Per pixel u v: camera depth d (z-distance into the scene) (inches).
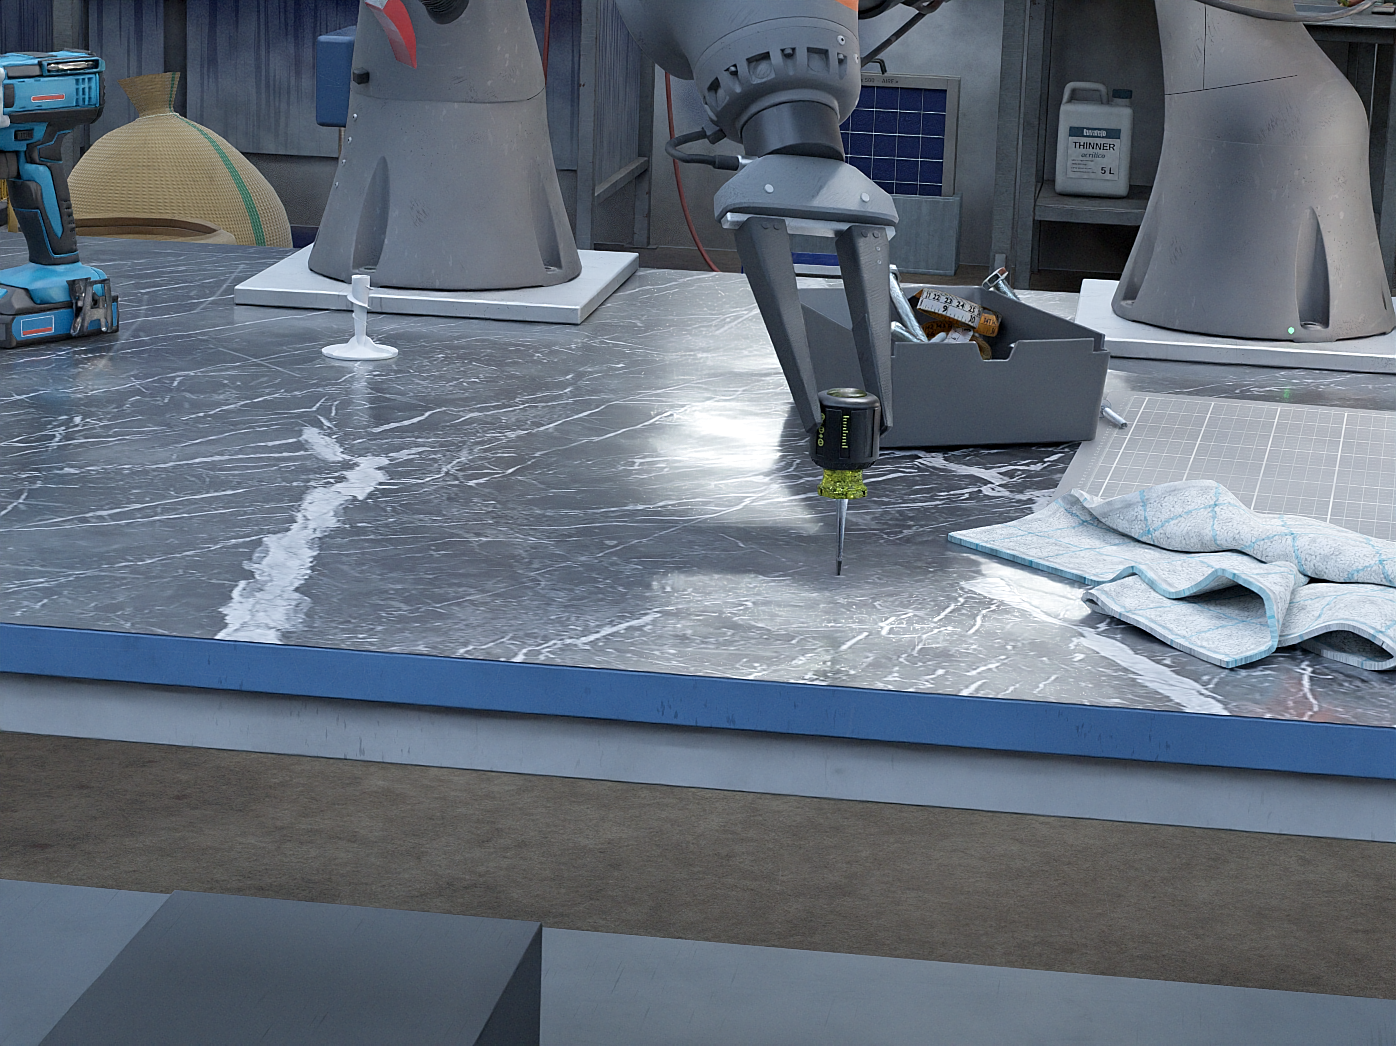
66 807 159.84
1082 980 117.63
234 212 218.44
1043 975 117.99
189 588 71.28
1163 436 90.15
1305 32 105.63
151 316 103.77
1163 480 84.67
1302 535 74.13
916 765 66.16
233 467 83.04
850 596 72.52
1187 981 142.13
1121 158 318.55
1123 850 158.92
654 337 103.06
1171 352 102.01
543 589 72.22
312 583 72.05
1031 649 68.74
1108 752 65.07
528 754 67.40
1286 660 68.55
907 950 144.74
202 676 67.68
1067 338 91.18
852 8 76.72
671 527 78.30
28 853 153.15
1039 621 70.97
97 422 87.82
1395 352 101.54
